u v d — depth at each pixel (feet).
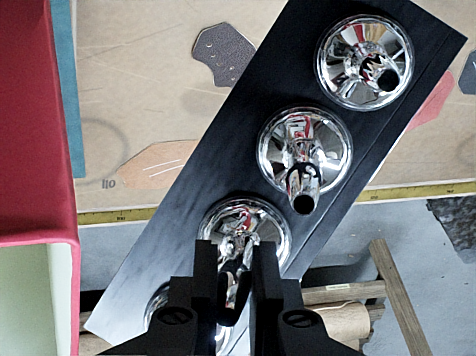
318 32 0.940
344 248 8.732
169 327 0.705
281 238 0.977
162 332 0.697
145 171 2.887
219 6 2.429
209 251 0.827
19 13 2.003
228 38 2.520
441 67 0.938
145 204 3.031
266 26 2.524
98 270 8.094
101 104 2.617
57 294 2.190
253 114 0.968
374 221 8.479
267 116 0.967
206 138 0.979
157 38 2.469
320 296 8.318
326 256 8.772
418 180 3.276
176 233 1.010
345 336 8.330
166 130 2.766
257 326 0.755
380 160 0.968
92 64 2.489
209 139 0.979
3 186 1.642
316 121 0.939
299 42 0.944
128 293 1.033
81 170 2.817
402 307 8.184
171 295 0.795
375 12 0.922
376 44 0.906
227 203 0.983
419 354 7.851
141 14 2.391
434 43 0.933
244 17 2.480
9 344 2.386
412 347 7.948
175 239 1.011
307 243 0.999
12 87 1.833
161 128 2.754
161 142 2.801
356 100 0.926
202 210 1.000
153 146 2.803
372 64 0.750
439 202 6.417
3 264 2.568
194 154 0.985
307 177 0.785
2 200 1.617
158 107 2.680
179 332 0.698
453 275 9.643
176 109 2.704
